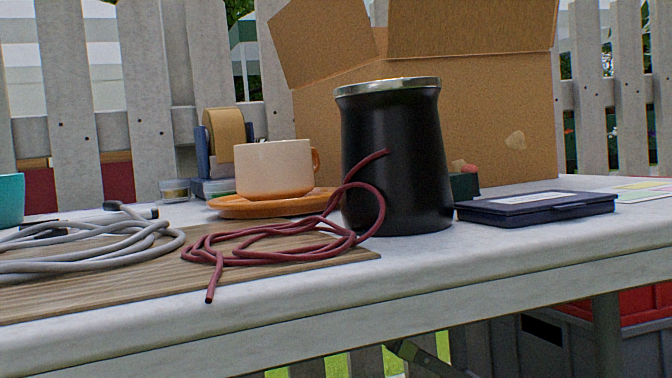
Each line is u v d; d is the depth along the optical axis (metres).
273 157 0.530
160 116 0.917
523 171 0.632
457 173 0.490
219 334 0.269
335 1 0.612
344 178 0.403
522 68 0.628
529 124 0.633
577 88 1.208
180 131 0.946
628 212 0.396
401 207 0.374
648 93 1.292
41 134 0.877
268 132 0.981
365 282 0.293
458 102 0.602
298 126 0.839
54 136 0.866
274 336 0.279
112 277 0.325
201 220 0.557
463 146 0.605
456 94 0.601
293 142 0.536
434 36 0.581
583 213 0.391
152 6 0.910
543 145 0.640
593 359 0.809
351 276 0.292
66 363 0.246
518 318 0.950
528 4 0.610
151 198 0.915
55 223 0.511
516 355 0.958
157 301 0.272
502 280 0.323
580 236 0.341
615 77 1.252
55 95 0.865
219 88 0.948
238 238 0.416
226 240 0.410
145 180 0.911
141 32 0.905
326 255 0.319
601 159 1.228
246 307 0.272
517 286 0.327
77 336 0.247
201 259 0.340
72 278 0.333
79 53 0.875
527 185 0.605
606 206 0.398
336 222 0.464
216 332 0.268
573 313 0.825
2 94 0.842
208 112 0.759
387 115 0.377
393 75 0.576
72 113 0.873
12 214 0.648
